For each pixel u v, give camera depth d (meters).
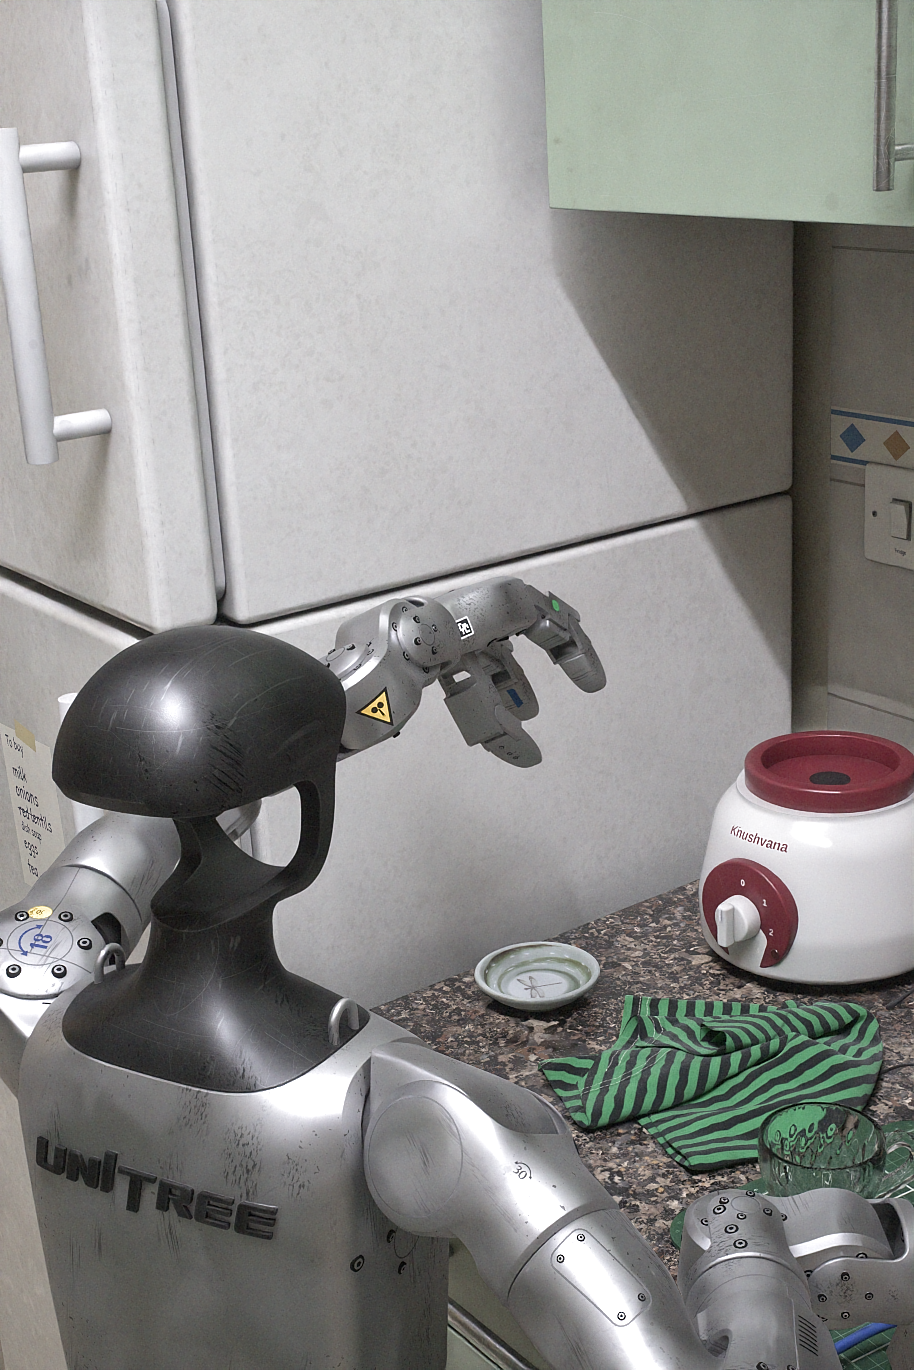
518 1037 1.386
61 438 1.265
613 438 1.509
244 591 1.335
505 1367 1.289
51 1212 0.950
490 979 1.446
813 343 1.635
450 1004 1.439
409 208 1.343
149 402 1.255
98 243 1.234
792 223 1.574
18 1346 2.007
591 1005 1.426
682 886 1.616
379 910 1.477
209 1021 0.886
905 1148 1.216
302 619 1.372
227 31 1.227
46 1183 0.944
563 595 1.516
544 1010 1.419
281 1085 0.869
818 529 1.683
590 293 1.460
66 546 1.395
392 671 1.082
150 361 1.249
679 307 1.519
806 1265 0.891
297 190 1.285
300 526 1.350
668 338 1.520
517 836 1.547
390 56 1.304
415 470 1.399
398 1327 0.929
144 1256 0.919
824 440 1.651
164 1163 0.891
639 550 1.555
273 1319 0.890
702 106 1.217
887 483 1.580
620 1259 0.803
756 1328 0.813
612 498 1.523
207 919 0.895
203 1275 0.901
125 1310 0.943
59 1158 0.926
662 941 1.520
